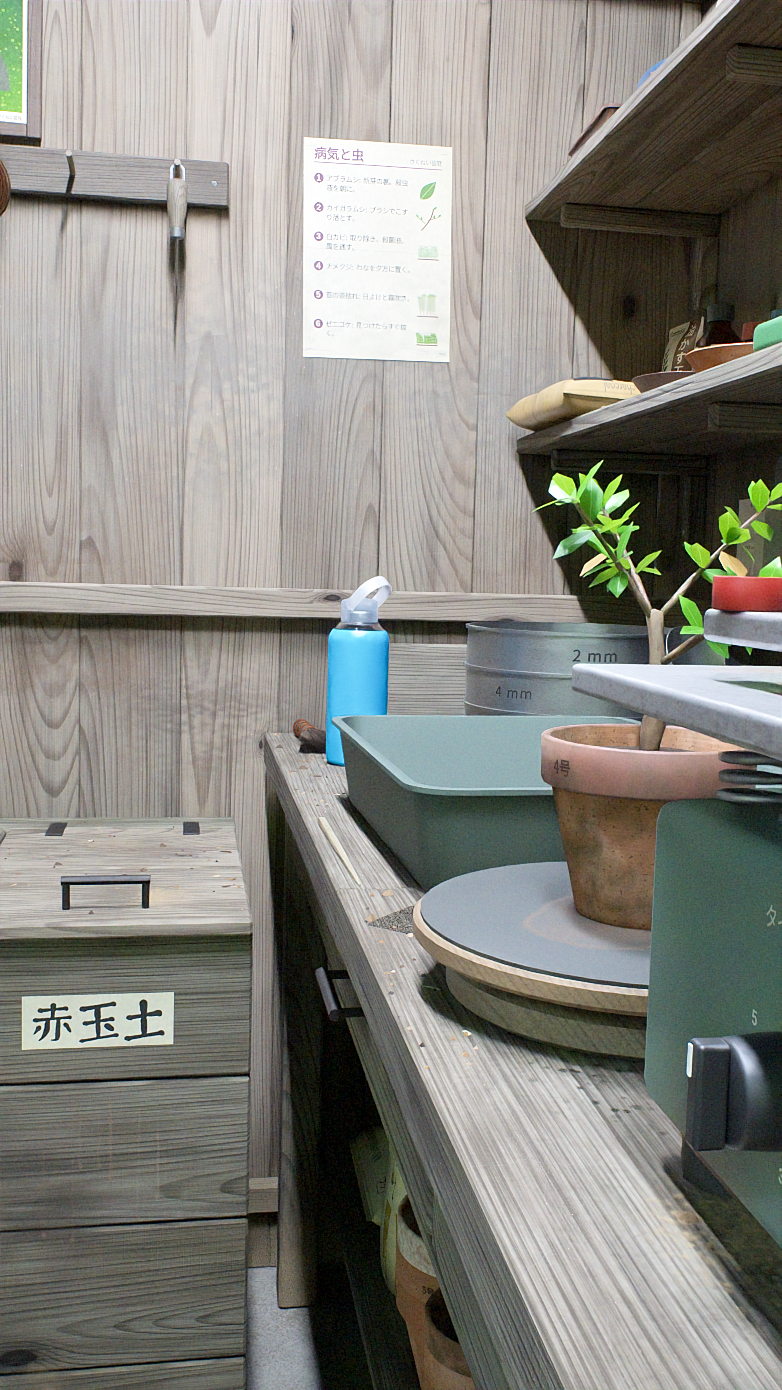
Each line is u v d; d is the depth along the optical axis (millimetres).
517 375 1822
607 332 1839
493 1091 579
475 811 892
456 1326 677
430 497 1819
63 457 1727
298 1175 1773
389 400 1794
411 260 1777
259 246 1743
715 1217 471
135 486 1747
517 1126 544
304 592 1771
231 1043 1301
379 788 1058
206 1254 1319
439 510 1823
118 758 1781
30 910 1279
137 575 1759
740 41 1175
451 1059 616
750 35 1162
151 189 1693
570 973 606
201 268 1732
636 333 1846
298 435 1777
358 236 1761
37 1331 1297
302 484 1785
